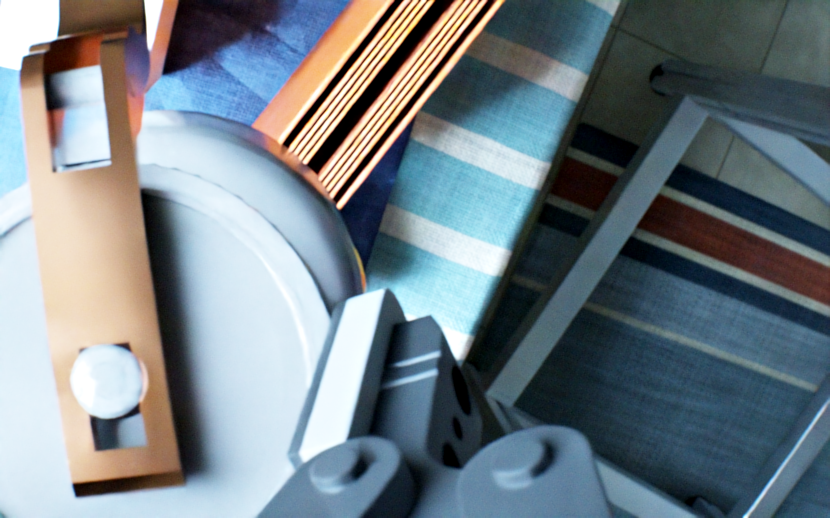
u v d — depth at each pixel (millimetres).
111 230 136
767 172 1371
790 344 1405
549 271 1356
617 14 1322
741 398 1409
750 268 1383
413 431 115
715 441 1414
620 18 1323
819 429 1277
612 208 1208
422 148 408
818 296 1400
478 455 97
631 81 1336
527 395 1377
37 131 137
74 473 130
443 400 123
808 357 1411
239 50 394
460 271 416
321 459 104
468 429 129
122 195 137
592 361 1379
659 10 1327
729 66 1345
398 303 145
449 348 133
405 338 135
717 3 1332
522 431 98
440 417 120
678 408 1401
